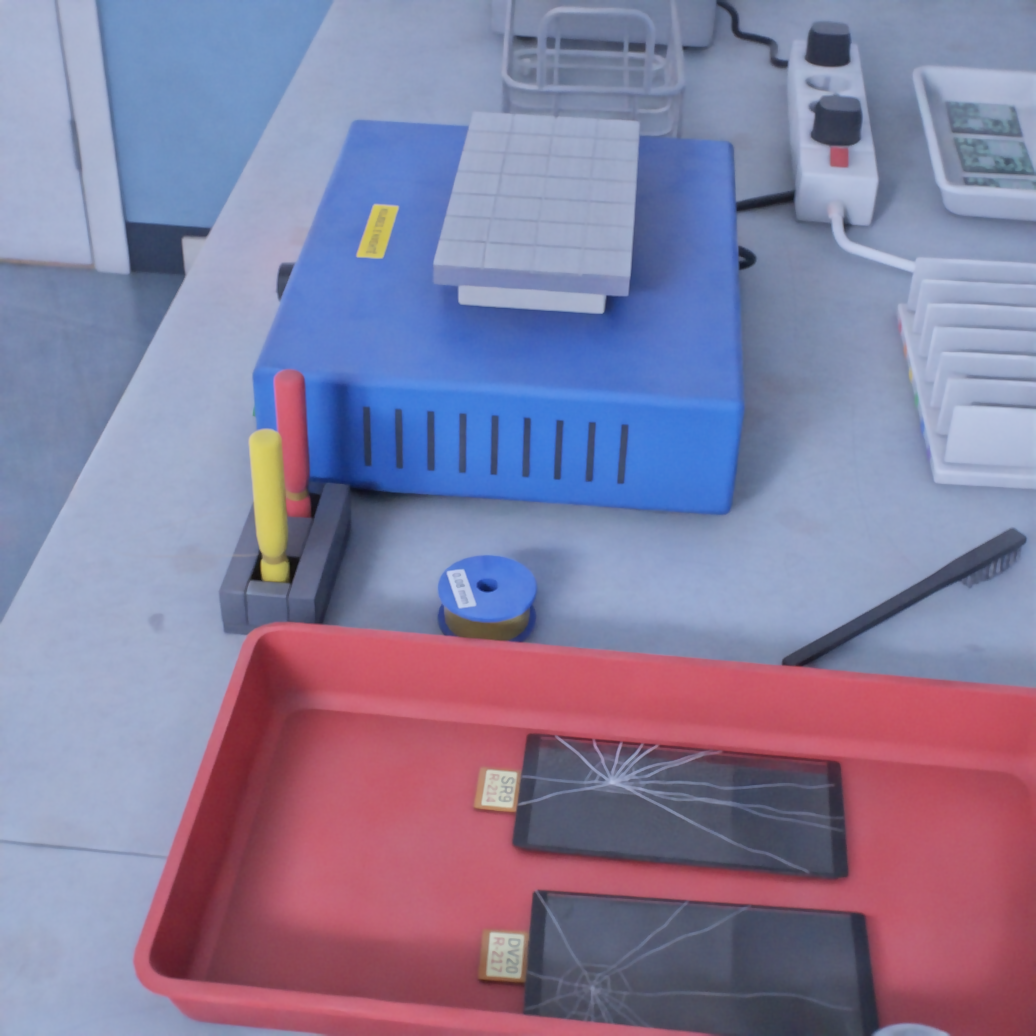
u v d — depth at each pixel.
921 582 0.897
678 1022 0.680
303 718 0.819
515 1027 0.637
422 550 0.932
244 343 1.102
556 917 0.721
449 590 0.867
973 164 1.335
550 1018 0.640
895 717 0.803
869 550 0.942
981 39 1.567
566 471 0.934
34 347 2.791
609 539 0.944
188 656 0.857
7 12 2.735
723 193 1.099
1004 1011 0.692
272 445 0.815
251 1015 0.663
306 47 2.718
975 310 1.066
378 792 0.781
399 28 1.554
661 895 0.736
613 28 1.502
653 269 1.014
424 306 0.972
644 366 0.926
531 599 0.863
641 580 0.916
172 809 0.774
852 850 0.760
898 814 0.778
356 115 1.396
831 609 0.900
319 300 0.975
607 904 0.727
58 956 0.706
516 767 0.796
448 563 0.923
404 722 0.819
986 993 0.699
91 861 0.748
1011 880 0.748
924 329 1.077
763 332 1.130
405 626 0.880
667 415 0.906
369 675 0.822
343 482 0.952
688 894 0.737
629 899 0.734
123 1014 0.684
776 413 1.051
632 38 1.506
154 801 0.777
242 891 0.732
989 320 1.070
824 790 0.785
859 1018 0.683
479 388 0.908
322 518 0.904
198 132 2.828
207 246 1.208
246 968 0.700
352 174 1.108
